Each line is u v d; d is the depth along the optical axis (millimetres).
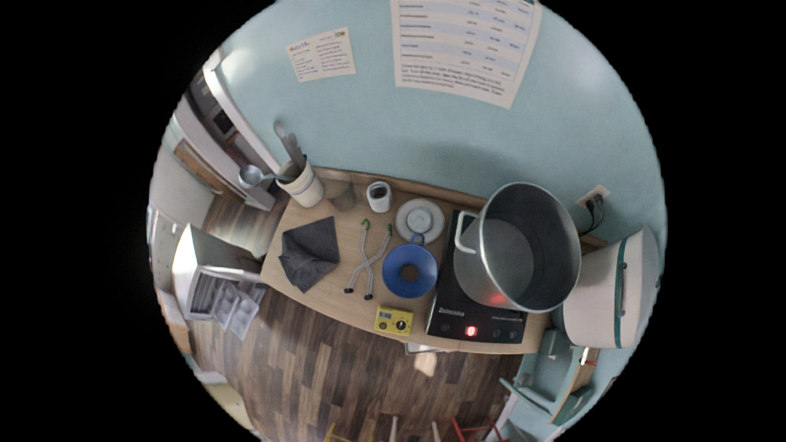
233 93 239
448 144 368
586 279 295
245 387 745
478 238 268
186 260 471
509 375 946
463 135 331
